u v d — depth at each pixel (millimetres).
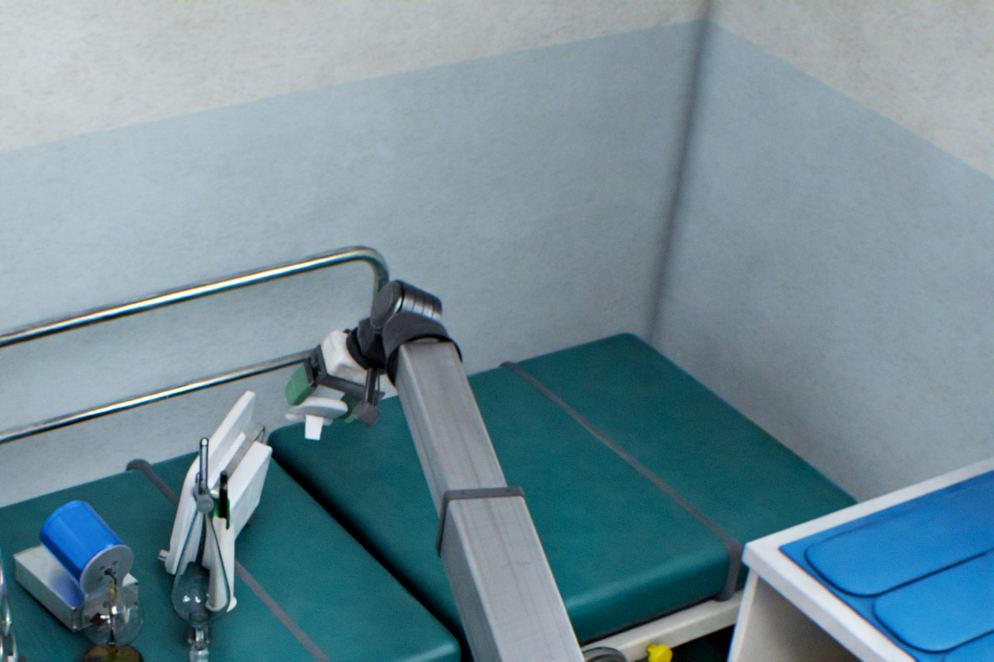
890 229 2928
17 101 2594
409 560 2739
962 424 2923
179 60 2684
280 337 3077
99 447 3021
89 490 2832
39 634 2577
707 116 3205
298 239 2979
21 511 2786
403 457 2929
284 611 2635
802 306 3152
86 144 2689
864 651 2408
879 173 2910
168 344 2972
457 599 2122
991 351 2827
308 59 2792
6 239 2715
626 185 3264
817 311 3125
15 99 2591
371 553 2797
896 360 3004
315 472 2896
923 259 2888
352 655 2570
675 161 3289
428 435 2235
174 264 2889
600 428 3014
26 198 2692
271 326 3054
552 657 1969
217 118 2774
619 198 3273
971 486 2654
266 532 2770
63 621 2583
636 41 3085
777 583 2516
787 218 3118
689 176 3292
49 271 2783
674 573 2754
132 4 2594
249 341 3049
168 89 2703
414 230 3086
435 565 2727
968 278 2821
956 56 2703
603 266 3350
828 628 2455
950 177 2789
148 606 2631
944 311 2884
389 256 3092
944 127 2768
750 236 3208
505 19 2927
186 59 2689
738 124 3146
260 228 2930
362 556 2736
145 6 2606
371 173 2975
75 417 2831
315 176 2924
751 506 2871
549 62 3021
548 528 2806
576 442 2981
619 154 3213
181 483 2854
